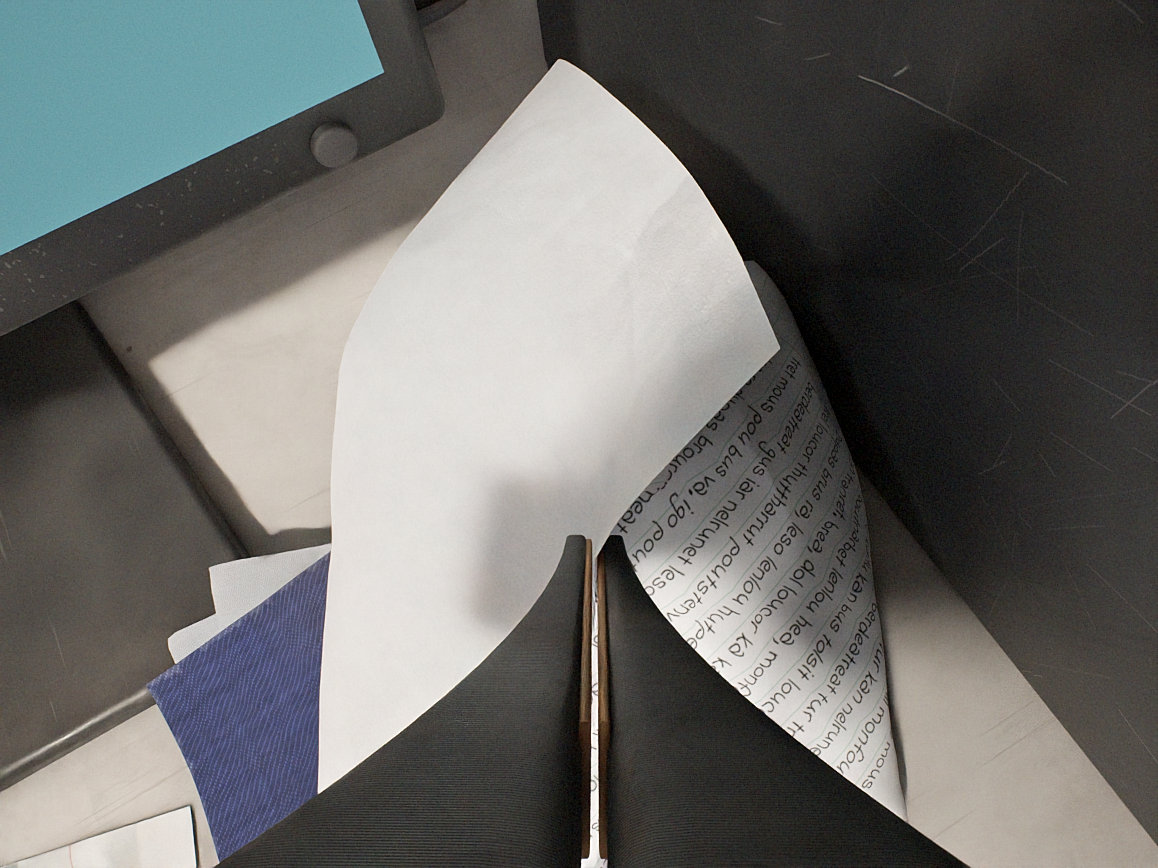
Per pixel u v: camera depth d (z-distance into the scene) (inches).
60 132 6.63
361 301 12.57
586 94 7.68
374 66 7.55
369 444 7.29
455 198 8.05
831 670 8.39
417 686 6.68
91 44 6.26
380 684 6.85
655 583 8.03
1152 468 6.09
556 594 5.11
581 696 4.02
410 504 7.05
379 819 3.09
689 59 9.15
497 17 14.70
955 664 9.91
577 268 6.78
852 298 8.62
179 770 10.11
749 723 3.71
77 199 7.11
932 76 6.08
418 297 7.50
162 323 12.69
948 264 6.98
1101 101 4.97
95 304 12.92
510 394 6.90
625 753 3.56
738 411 8.35
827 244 8.53
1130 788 8.58
